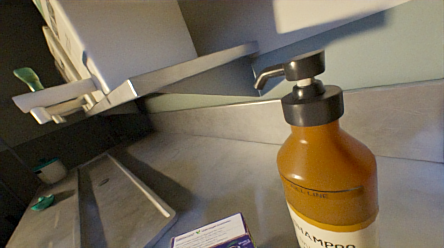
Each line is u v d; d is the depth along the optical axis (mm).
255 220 238
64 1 207
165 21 301
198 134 645
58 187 678
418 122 215
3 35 1628
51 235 384
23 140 1718
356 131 269
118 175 560
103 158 830
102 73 235
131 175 495
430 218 171
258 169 339
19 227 477
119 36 249
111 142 2267
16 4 1680
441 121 201
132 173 506
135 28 265
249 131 440
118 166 640
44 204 520
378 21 208
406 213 183
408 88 207
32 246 371
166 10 302
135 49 265
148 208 343
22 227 470
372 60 229
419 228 167
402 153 242
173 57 312
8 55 1650
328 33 247
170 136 782
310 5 245
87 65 252
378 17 207
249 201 273
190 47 339
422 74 205
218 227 170
